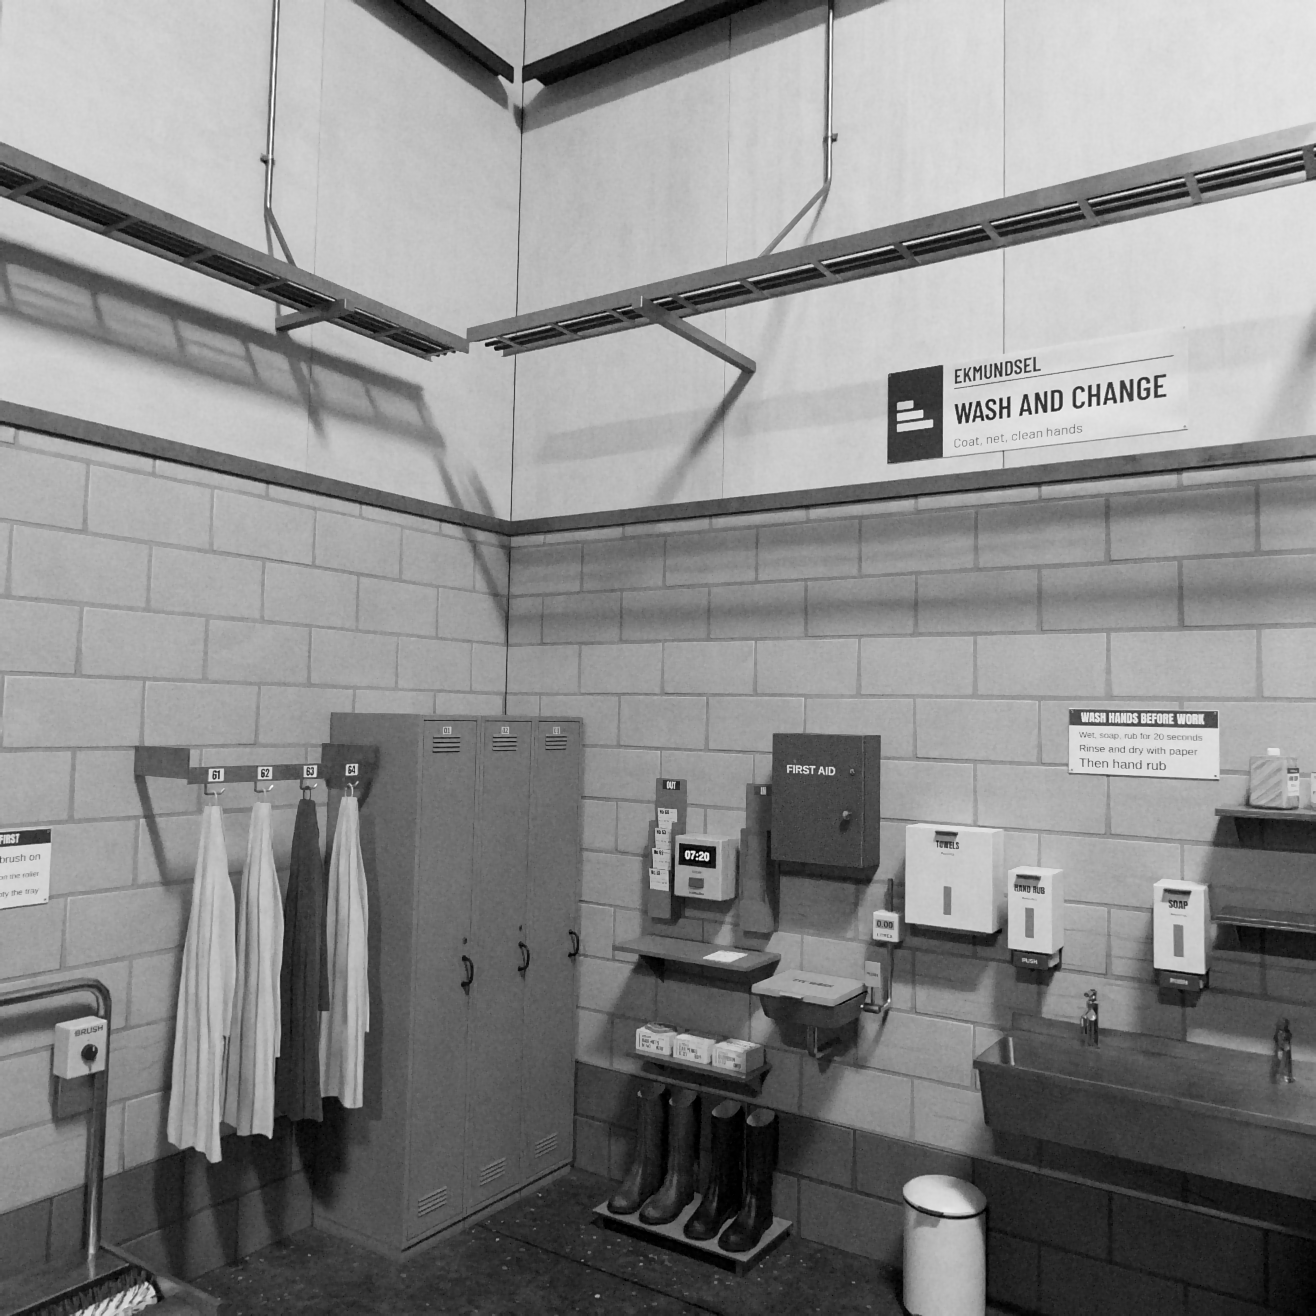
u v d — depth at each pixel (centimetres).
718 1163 380.9
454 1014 379.5
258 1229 365.3
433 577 437.2
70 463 317.1
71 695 316.1
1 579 300.8
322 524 391.8
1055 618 346.3
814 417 397.5
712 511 417.9
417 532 430.3
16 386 304.7
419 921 366.5
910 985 365.3
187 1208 344.0
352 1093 353.7
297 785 381.2
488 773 395.7
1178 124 334.7
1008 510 356.6
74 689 316.9
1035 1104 303.3
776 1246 374.5
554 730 427.3
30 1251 304.3
